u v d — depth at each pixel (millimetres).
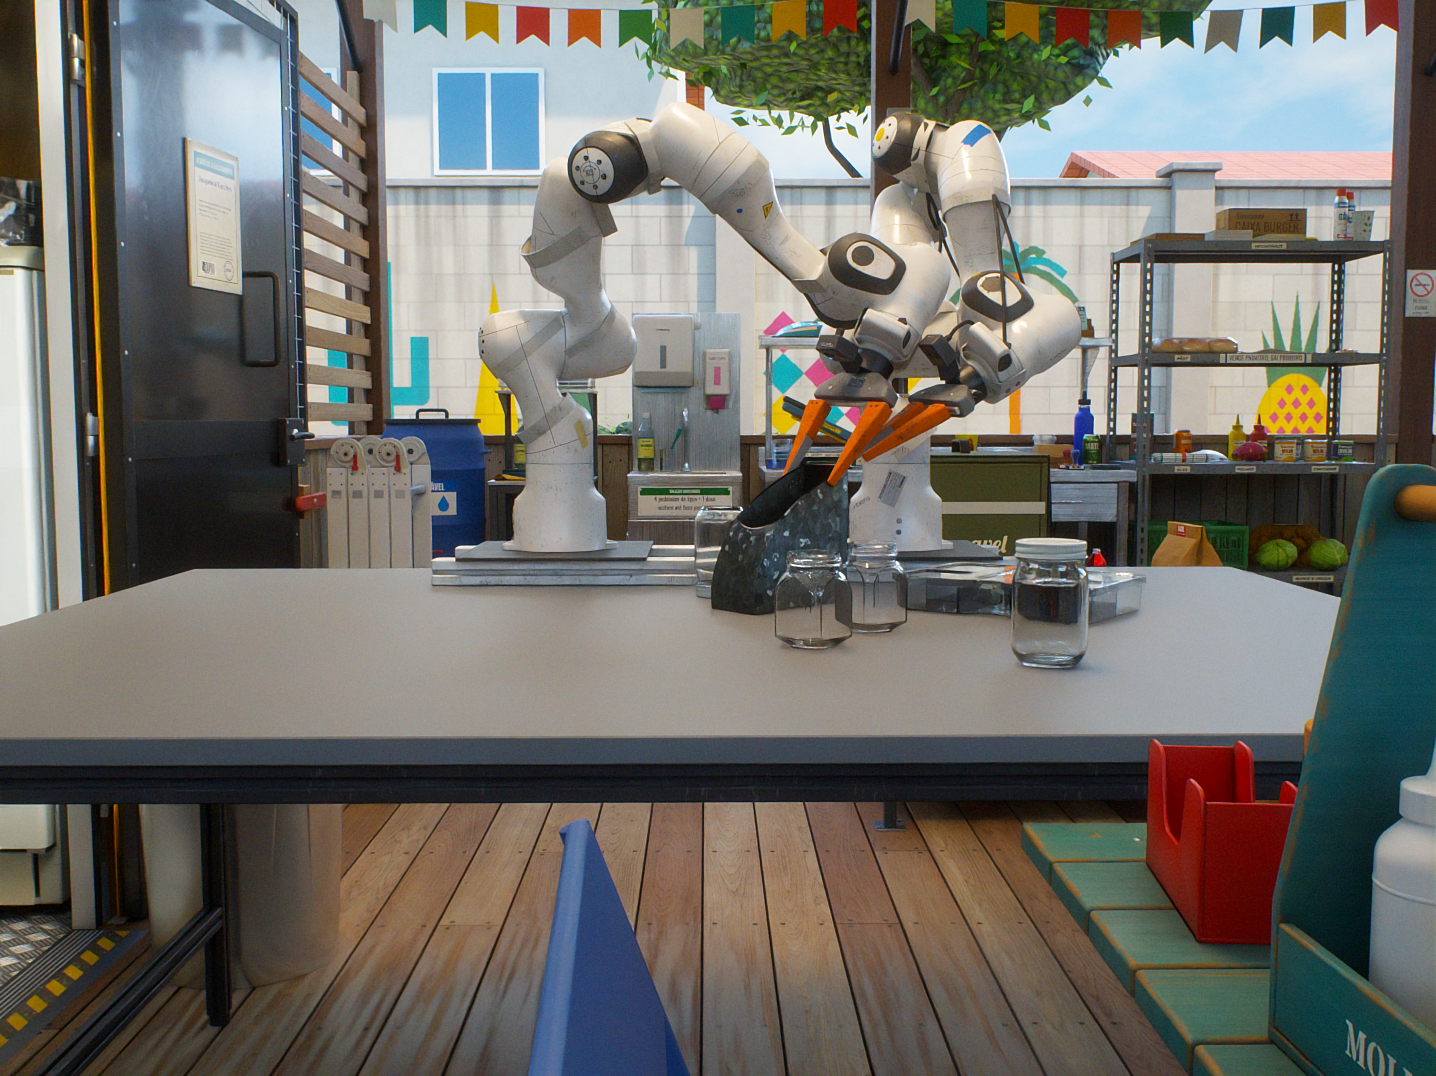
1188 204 9892
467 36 5349
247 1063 2322
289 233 3638
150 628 1741
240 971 2616
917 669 1452
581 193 2043
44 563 2931
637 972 894
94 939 2863
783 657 1526
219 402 3282
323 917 2722
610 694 1323
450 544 5111
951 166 2178
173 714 1234
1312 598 2020
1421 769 719
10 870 2963
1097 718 1214
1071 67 10697
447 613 1874
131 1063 2319
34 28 3422
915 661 1500
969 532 3596
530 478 2260
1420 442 5539
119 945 2831
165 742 1146
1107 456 5484
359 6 5356
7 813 2912
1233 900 862
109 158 2833
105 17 2809
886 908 3055
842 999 2577
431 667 1467
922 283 1994
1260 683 1373
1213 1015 761
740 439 5503
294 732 1163
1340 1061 657
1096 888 967
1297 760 1157
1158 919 907
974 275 2062
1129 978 836
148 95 2961
